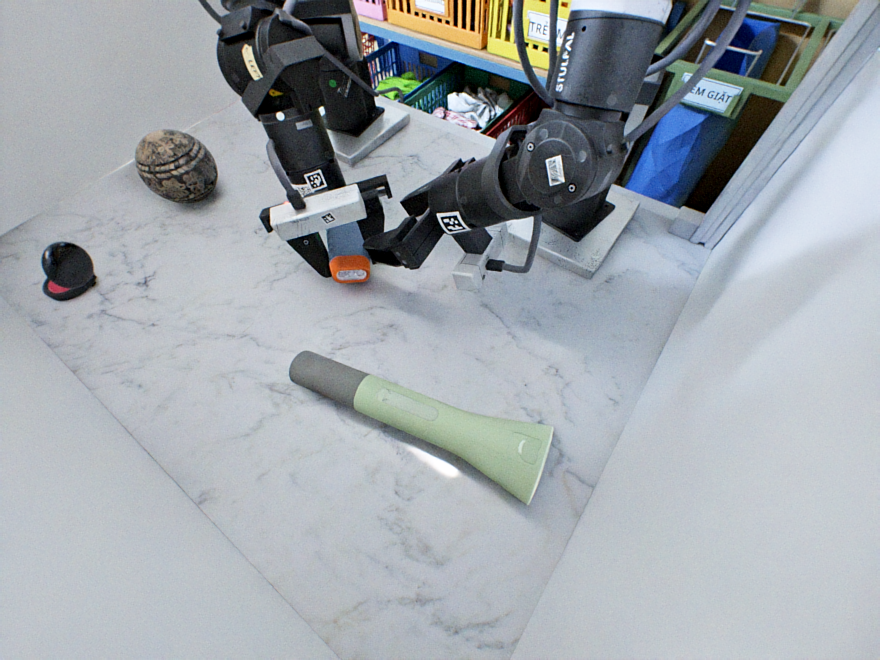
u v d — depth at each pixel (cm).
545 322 45.1
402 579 32.4
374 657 29.8
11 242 55.3
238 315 47.2
